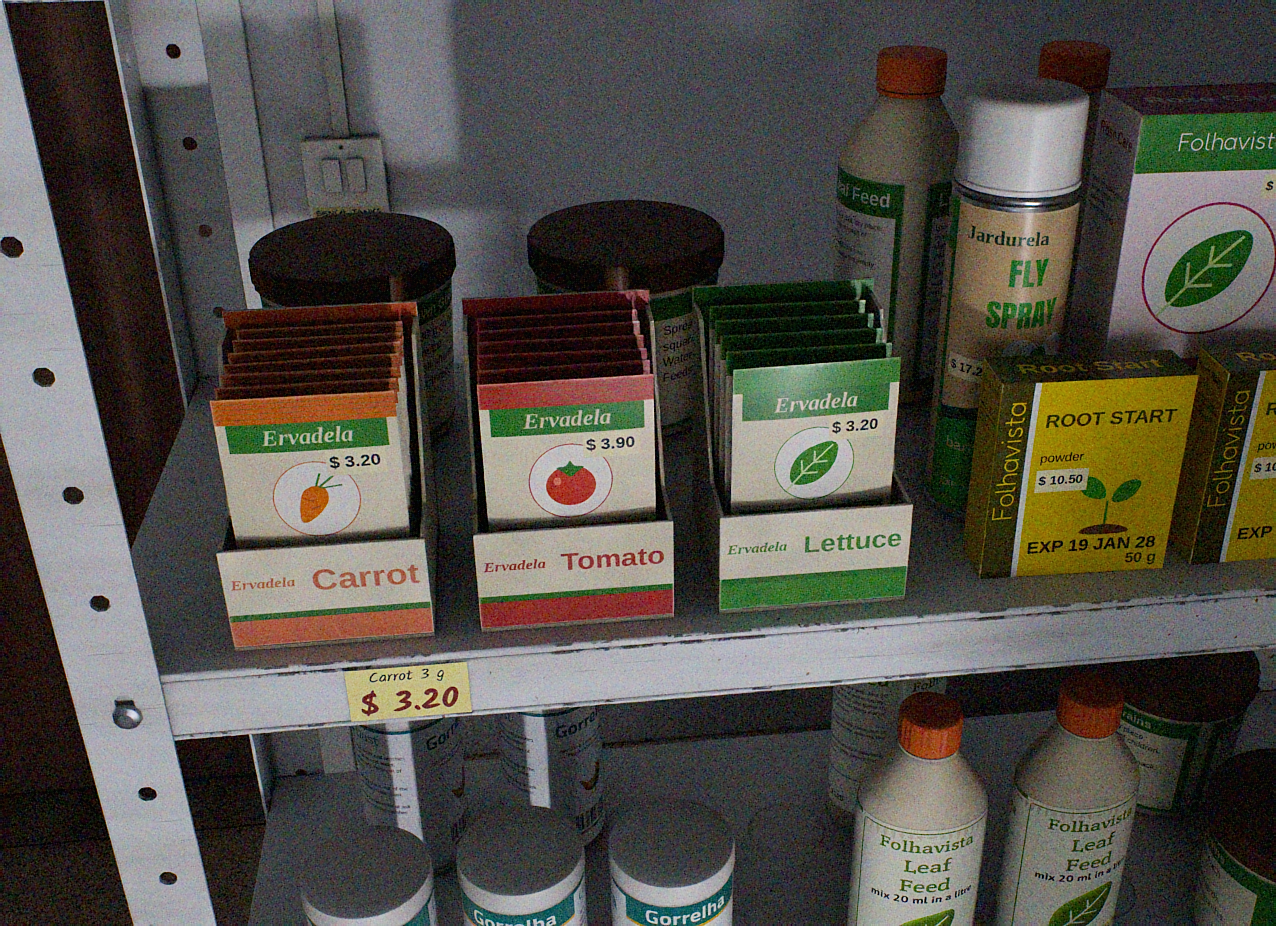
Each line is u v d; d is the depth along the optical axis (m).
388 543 0.587
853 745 0.908
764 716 2.536
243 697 0.600
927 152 0.740
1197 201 0.622
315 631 0.603
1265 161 0.616
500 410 0.575
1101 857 0.781
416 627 0.609
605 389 0.577
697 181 2.038
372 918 0.704
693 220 0.768
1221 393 0.619
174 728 0.603
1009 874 0.803
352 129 1.940
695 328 0.644
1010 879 0.803
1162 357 0.625
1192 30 2.023
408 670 0.602
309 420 0.565
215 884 2.359
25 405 0.521
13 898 2.334
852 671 0.635
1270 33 2.040
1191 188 0.619
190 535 0.686
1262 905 0.798
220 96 1.884
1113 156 0.634
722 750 1.016
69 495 2.271
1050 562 0.649
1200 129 0.605
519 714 0.867
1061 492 0.632
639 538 0.602
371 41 1.887
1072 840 0.771
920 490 0.721
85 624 0.569
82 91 1.974
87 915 2.301
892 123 0.743
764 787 0.982
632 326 0.625
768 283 0.648
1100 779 0.757
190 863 0.636
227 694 0.598
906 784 0.744
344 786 0.984
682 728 2.525
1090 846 0.774
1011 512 0.634
